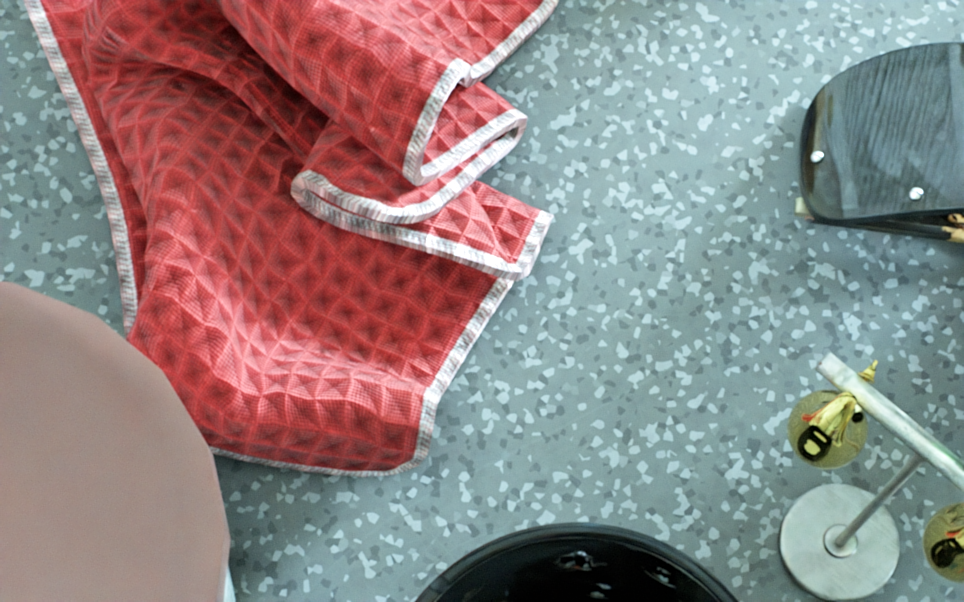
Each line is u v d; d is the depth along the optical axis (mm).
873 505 406
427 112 423
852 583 444
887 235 474
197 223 429
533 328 461
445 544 445
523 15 482
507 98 479
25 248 460
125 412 363
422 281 460
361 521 445
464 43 473
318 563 442
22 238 461
